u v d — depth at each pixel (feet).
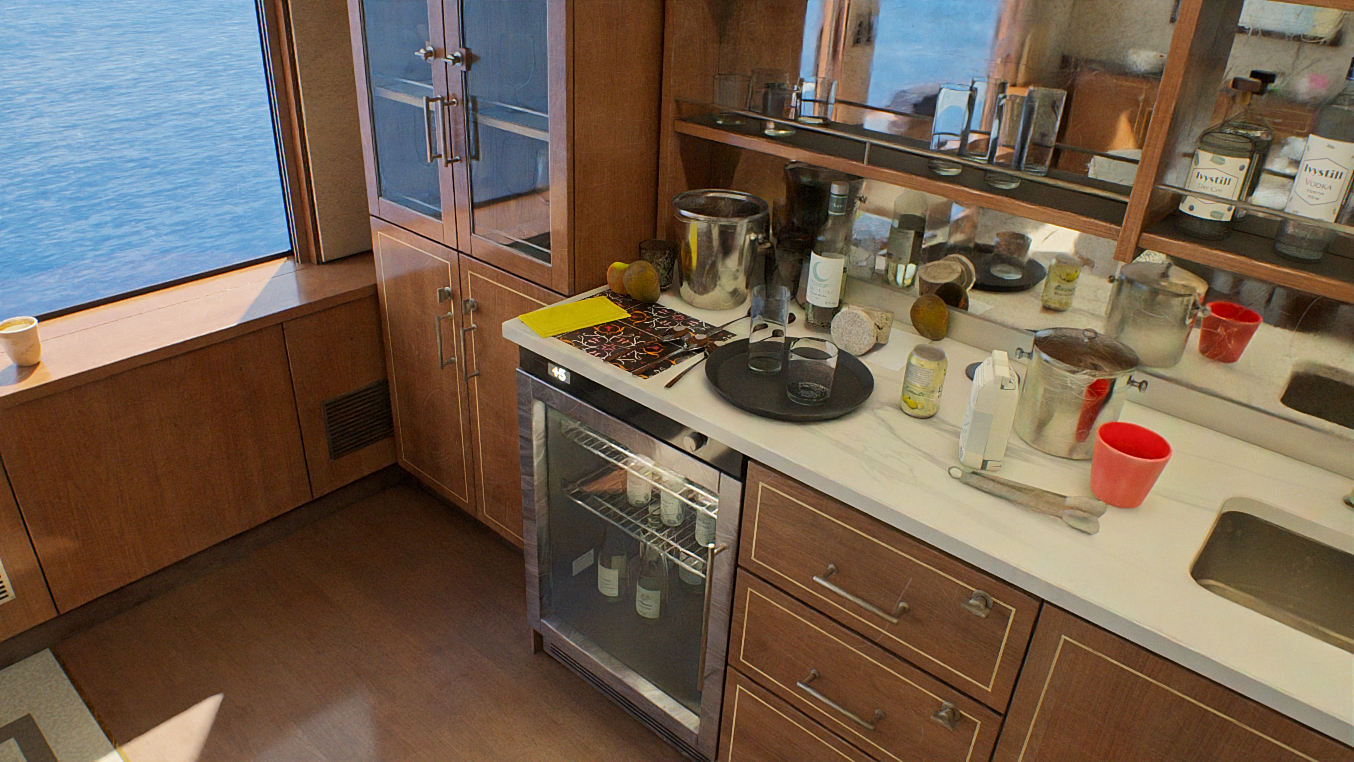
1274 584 4.456
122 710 6.553
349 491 8.887
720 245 5.858
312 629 7.420
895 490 4.327
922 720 4.610
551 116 5.832
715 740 5.895
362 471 8.804
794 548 4.819
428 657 7.218
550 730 6.637
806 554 4.775
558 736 6.592
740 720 5.642
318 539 8.461
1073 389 4.457
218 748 6.317
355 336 8.214
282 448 8.019
